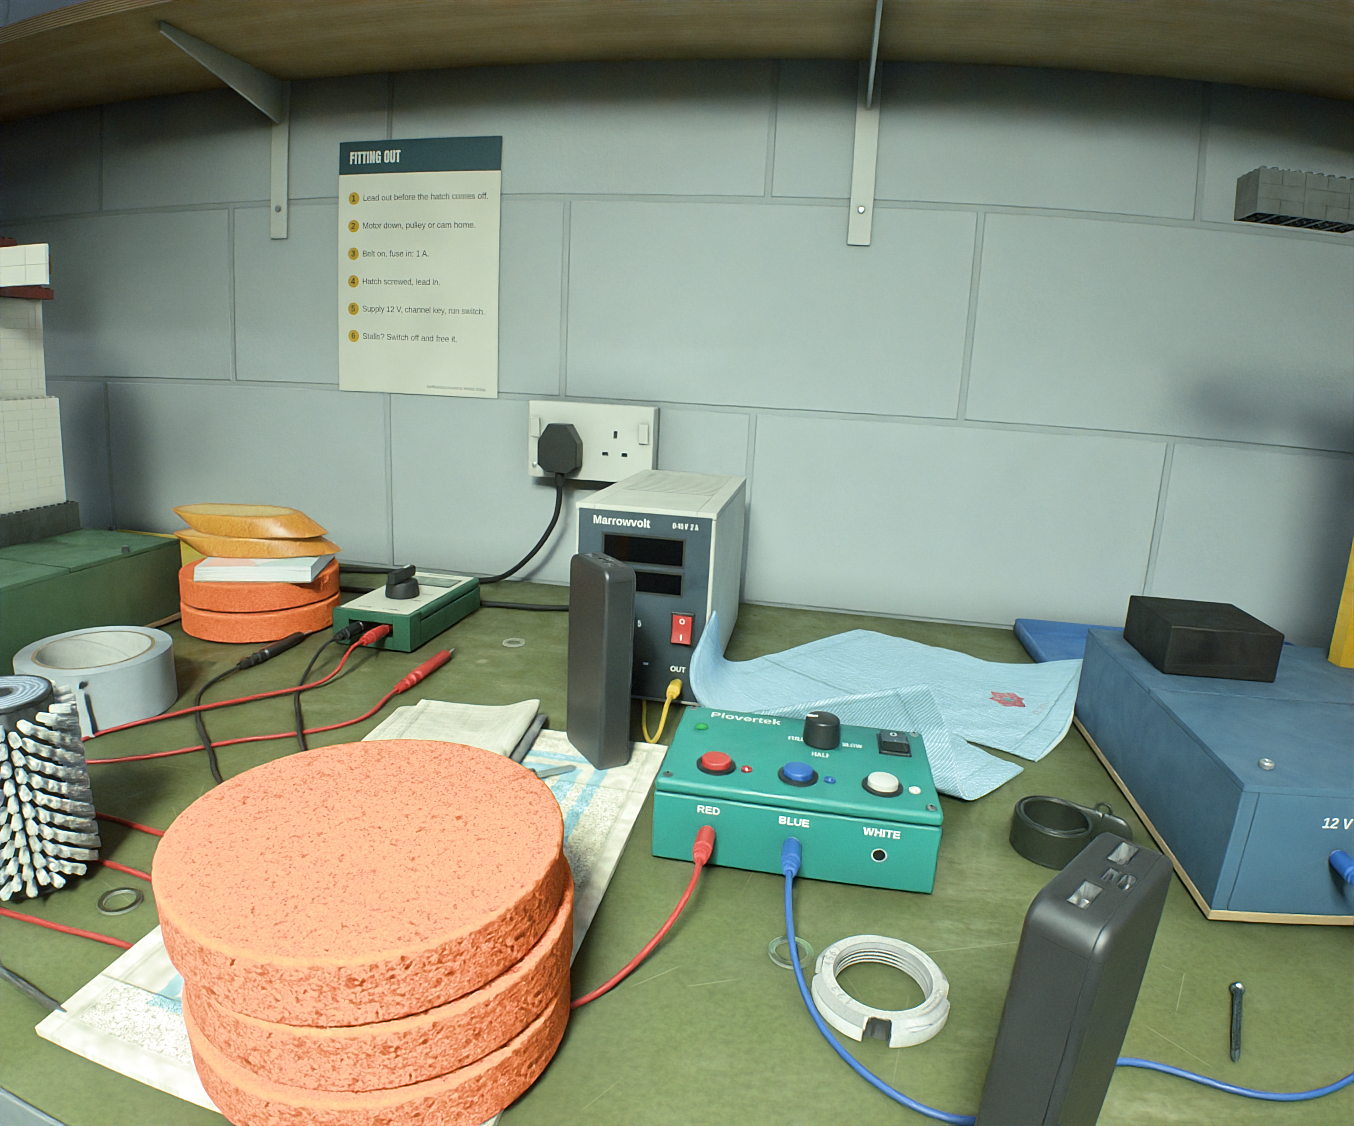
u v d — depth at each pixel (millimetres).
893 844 399
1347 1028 298
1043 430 835
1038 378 826
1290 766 381
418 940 233
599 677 497
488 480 955
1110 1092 279
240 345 979
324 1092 233
